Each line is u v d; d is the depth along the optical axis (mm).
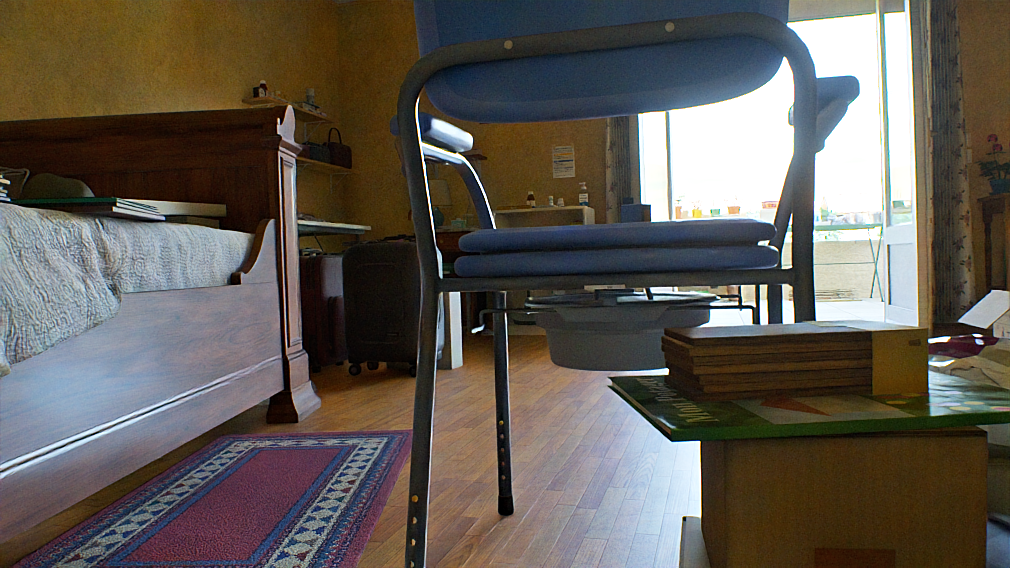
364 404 2399
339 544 1155
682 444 1743
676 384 552
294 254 2284
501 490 1293
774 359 508
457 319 3229
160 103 3517
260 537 1193
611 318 934
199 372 1589
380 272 2950
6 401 967
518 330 4576
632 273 872
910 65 3602
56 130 2259
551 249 933
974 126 4096
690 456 1634
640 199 3980
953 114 3984
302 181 4752
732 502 451
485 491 1433
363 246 2998
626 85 807
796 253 818
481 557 1106
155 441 1364
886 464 433
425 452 891
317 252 3265
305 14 4823
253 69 4257
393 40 5128
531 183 4871
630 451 1697
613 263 874
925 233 3593
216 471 1602
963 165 3961
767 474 447
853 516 438
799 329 537
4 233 1021
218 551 1135
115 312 1220
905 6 3636
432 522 1267
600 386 2598
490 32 849
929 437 429
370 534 1208
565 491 1416
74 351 1130
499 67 849
